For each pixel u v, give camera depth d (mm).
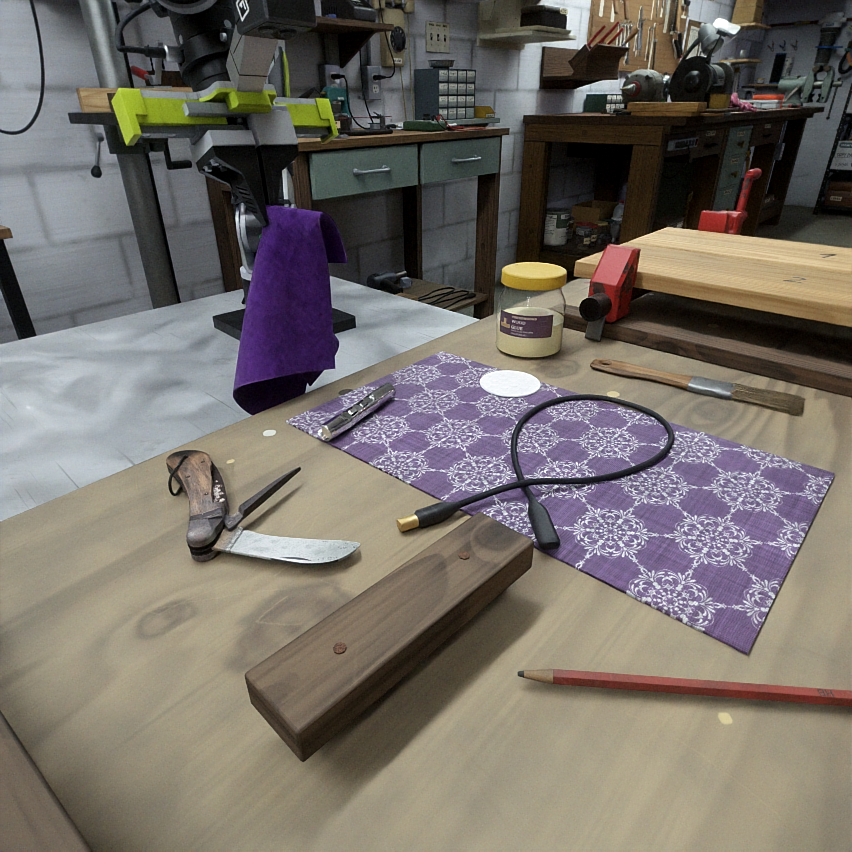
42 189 1691
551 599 325
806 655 291
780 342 660
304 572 345
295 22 410
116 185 1832
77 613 319
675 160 3206
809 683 277
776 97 4157
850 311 546
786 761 245
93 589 335
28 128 1550
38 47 1583
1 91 1554
